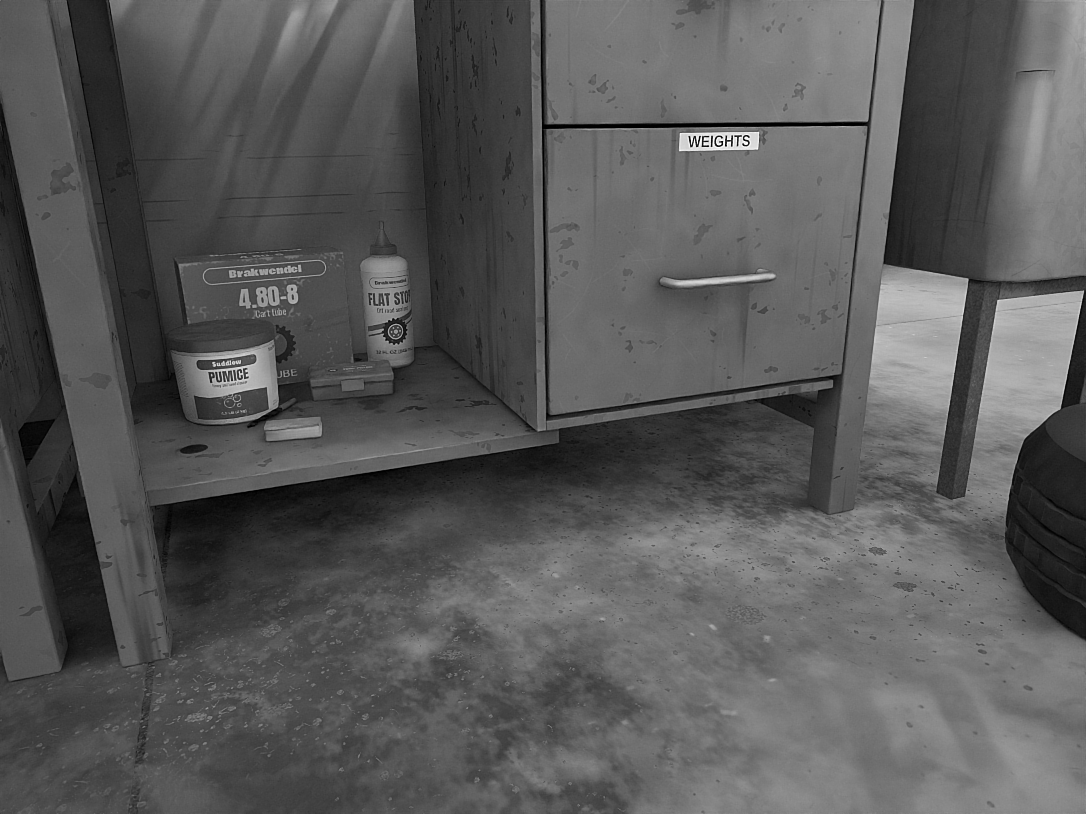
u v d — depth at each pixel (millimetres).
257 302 1198
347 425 1060
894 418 1586
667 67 888
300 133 1508
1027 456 950
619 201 913
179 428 1060
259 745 745
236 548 1114
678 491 1271
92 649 893
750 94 935
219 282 1166
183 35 1395
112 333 775
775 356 1059
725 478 1317
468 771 709
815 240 1029
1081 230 1109
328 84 1502
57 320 741
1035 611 934
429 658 867
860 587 990
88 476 790
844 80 976
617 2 847
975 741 734
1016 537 948
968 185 1114
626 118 888
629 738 745
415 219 1633
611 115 880
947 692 800
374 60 1519
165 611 879
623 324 961
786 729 753
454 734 754
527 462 1398
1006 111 1048
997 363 1960
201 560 1083
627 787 689
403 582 1019
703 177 944
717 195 957
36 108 689
